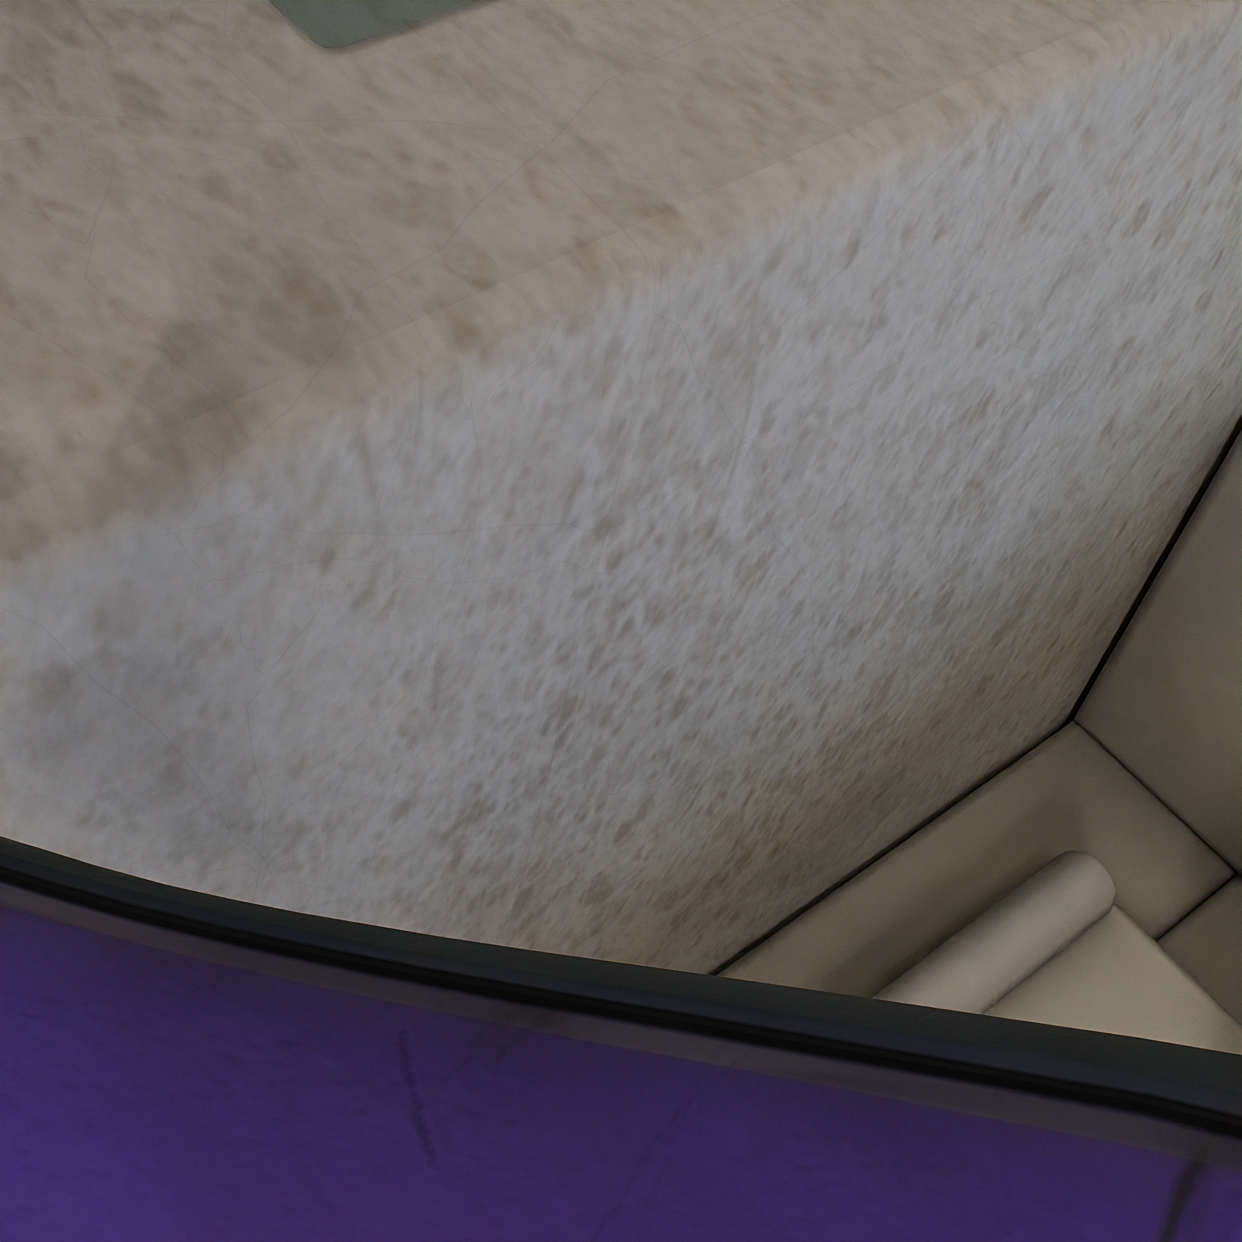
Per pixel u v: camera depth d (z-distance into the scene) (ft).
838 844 1.395
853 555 1.002
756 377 0.784
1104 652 1.532
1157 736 1.497
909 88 0.759
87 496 0.568
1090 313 0.987
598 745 0.950
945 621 1.190
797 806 1.256
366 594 0.697
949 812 1.506
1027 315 0.932
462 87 0.716
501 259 0.659
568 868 1.045
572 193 0.687
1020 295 0.909
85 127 0.670
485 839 0.937
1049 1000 1.327
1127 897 1.478
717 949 1.374
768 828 1.247
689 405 0.762
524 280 0.655
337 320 0.628
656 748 1.007
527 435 0.694
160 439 0.585
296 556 0.648
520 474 0.711
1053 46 0.794
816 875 1.415
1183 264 1.028
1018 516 1.141
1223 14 0.845
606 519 0.783
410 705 0.782
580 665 0.868
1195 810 1.501
